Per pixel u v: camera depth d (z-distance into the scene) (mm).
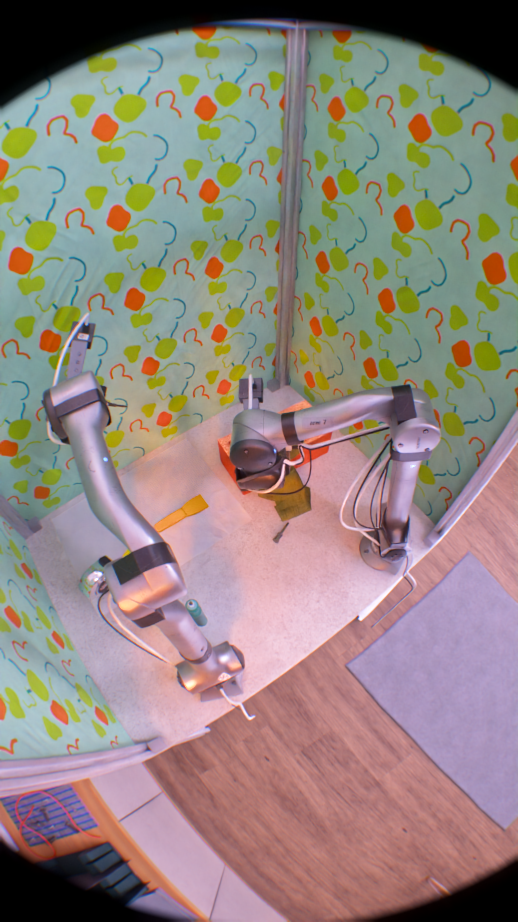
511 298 494
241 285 850
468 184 427
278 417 564
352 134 511
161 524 936
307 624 827
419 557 911
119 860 610
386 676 1471
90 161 441
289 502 970
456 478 815
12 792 221
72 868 568
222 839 1077
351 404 515
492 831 1010
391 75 365
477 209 445
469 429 717
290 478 948
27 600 668
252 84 462
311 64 436
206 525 949
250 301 904
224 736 1337
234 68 417
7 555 700
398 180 517
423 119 396
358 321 813
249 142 572
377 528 774
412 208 536
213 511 969
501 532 1829
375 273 695
